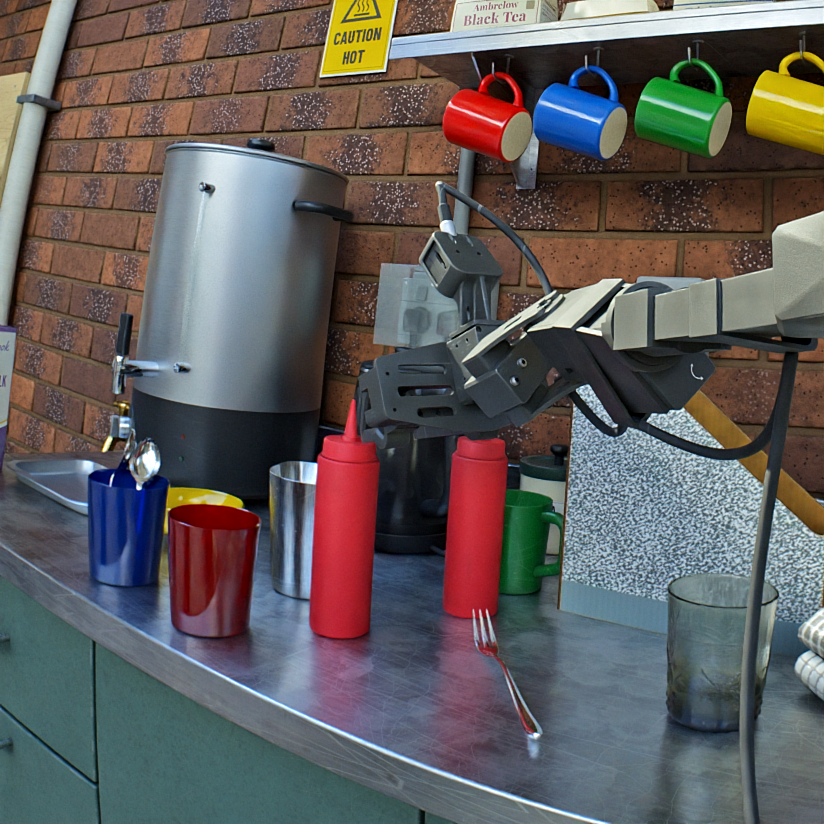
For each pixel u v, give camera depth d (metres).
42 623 0.544
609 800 0.337
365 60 1.340
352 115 1.324
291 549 0.603
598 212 1.105
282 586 0.597
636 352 0.360
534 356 0.474
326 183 1.054
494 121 0.968
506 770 0.362
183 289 0.910
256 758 0.431
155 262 0.943
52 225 1.602
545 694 0.471
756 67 1.038
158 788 0.450
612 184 1.107
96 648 0.512
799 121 0.830
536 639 0.575
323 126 1.343
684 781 0.360
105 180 1.560
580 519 0.672
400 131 1.283
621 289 0.412
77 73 1.733
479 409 0.501
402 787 0.356
